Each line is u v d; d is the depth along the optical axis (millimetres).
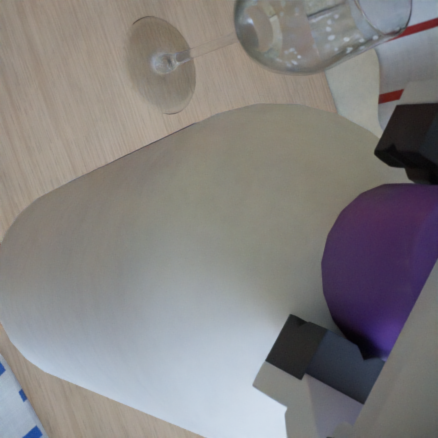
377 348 166
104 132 648
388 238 155
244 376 191
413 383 117
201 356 194
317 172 190
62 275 257
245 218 188
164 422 647
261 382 167
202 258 191
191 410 203
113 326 214
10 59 602
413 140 164
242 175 194
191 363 195
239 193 192
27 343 338
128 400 251
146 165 218
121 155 656
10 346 570
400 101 175
